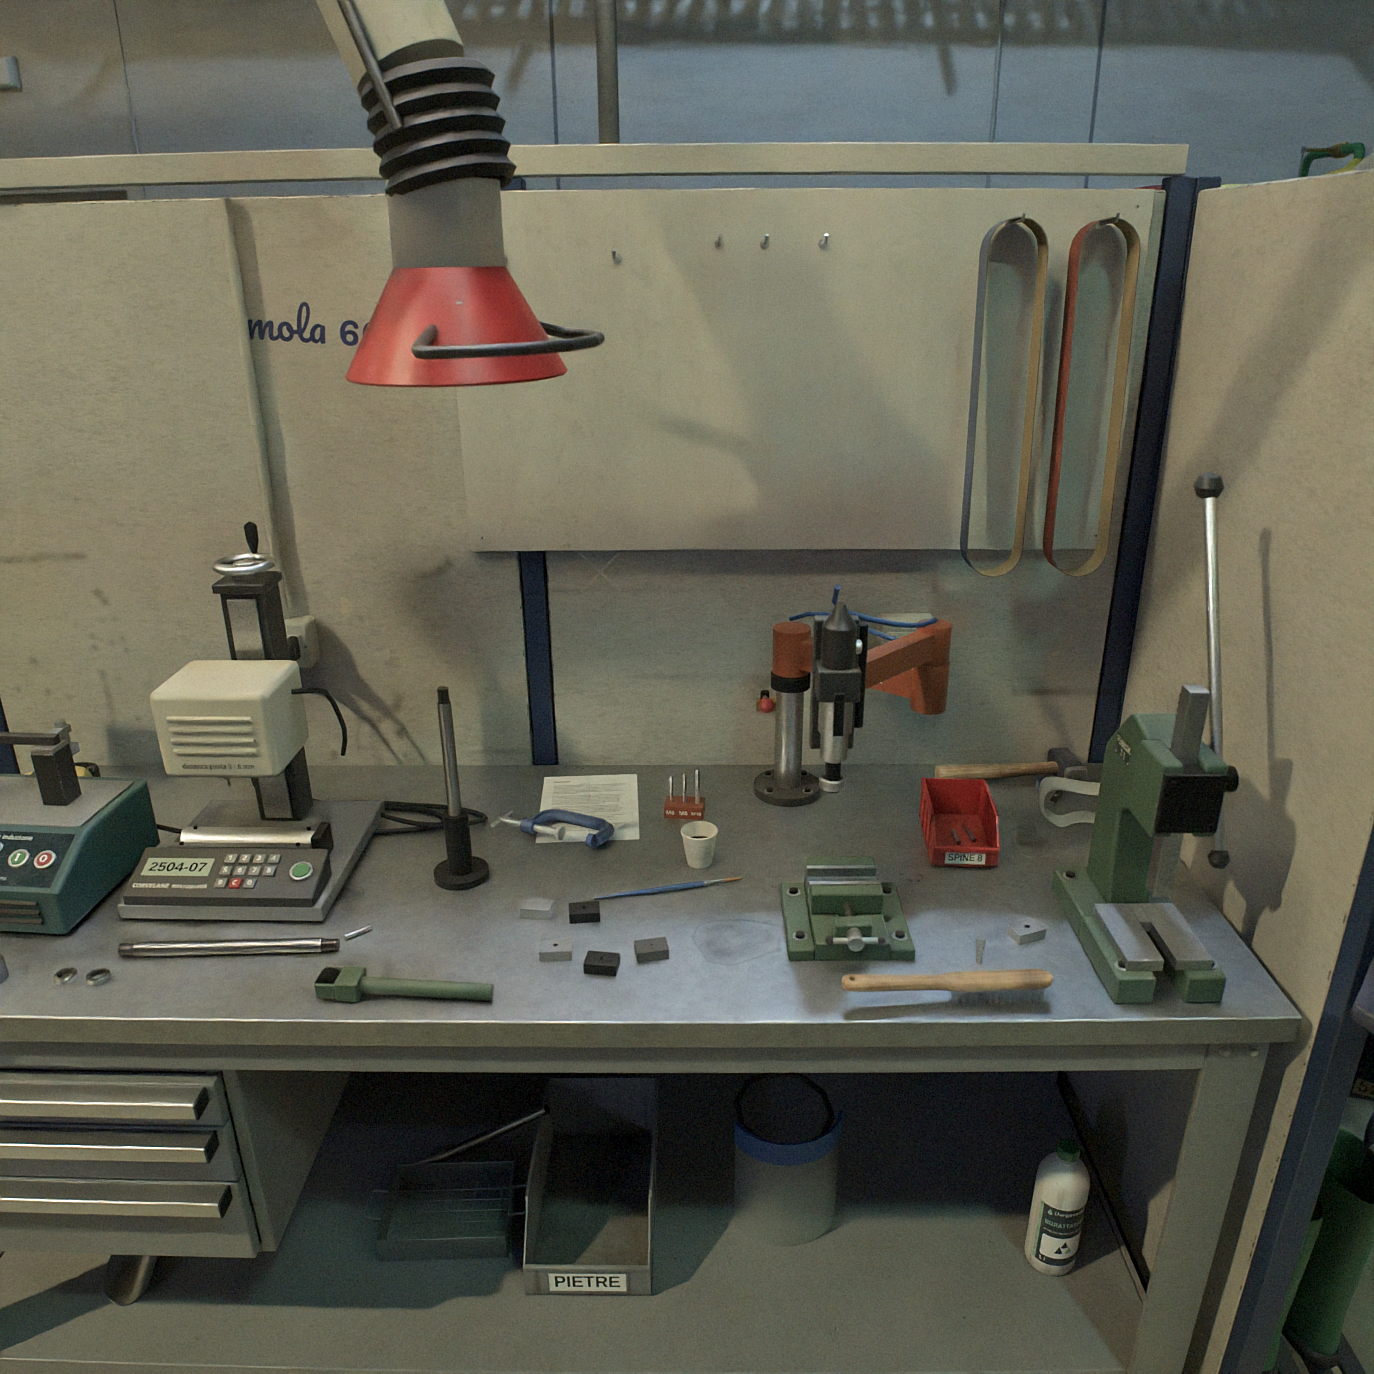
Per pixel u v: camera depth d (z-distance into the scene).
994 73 4.645
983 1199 1.920
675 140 4.759
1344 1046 1.285
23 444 1.799
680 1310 1.719
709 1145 2.047
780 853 1.701
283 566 1.877
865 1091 2.177
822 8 4.558
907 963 1.433
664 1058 1.374
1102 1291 1.739
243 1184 1.482
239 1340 1.667
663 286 1.682
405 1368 1.626
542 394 1.746
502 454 1.783
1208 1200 1.460
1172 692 1.747
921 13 4.561
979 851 1.638
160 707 1.486
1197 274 1.641
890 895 1.553
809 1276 1.776
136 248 1.682
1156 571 1.806
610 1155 2.014
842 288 1.681
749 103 4.701
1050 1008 1.343
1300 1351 1.683
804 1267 1.792
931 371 1.727
